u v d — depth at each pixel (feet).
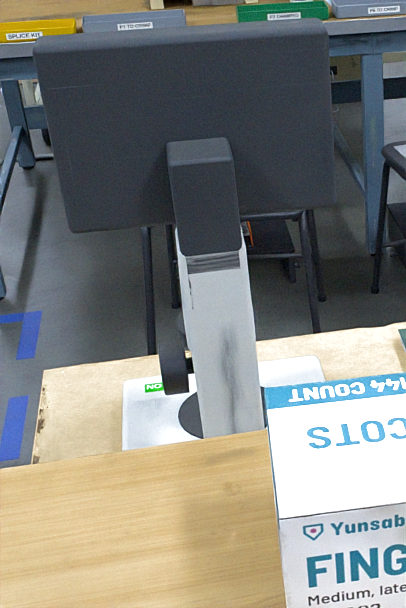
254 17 8.694
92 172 2.043
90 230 2.108
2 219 11.199
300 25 2.013
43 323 9.149
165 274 9.980
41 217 11.235
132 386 3.013
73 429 2.989
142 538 1.155
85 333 8.983
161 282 9.830
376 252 9.317
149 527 1.171
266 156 2.115
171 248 8.959
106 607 1.062
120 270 10.067
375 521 0.967
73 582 1.095
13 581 1.097
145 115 2.009
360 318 9.168
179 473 1.258
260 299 9.505
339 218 11.125
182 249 2.039
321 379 3.039
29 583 1.094
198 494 1.222
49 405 3.100
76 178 2.041
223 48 1.978
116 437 2.952
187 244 2.034
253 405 2.276
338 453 1.027
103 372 3.262
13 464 7.340
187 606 1.062
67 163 2.021
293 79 2.044
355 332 3.469
